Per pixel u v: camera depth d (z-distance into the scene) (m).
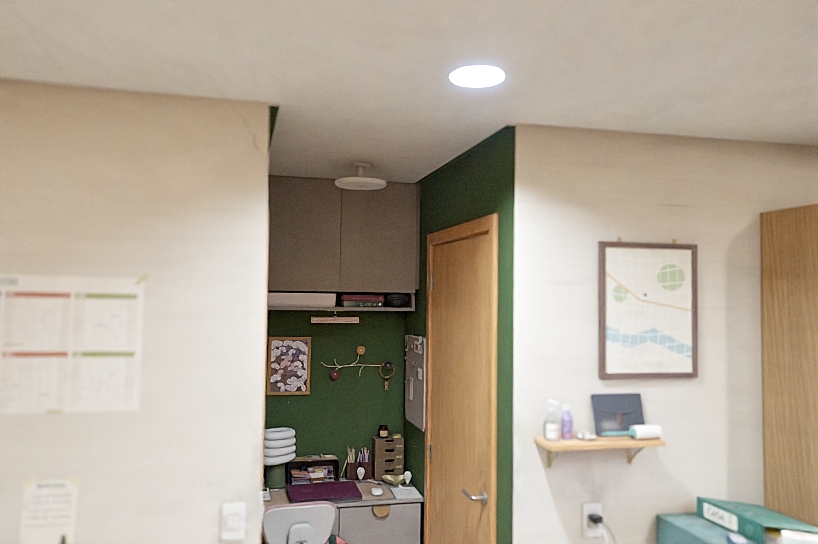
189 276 2.193
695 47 1.719
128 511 2.125
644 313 2.586
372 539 3.477
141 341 2.150
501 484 2.553
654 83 2.002
